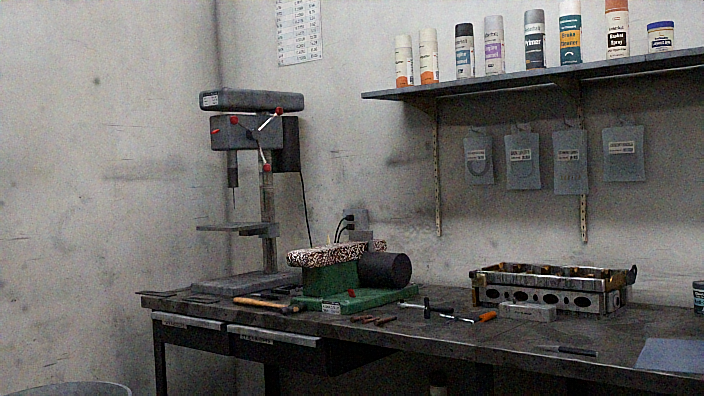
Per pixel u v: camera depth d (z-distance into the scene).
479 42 2.498
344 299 2.275
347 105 2.911
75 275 2.837
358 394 2.972
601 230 2.258
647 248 2.170
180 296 2.676
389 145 2.784
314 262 2.286
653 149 2.140
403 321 2.071
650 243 2.163
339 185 2.968
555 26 2.314
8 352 2.631
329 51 2.957
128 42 3.034
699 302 1.962
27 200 2.690
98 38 2.925
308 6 3.014
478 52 2.503
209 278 3.362
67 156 2.815
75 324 2.836
